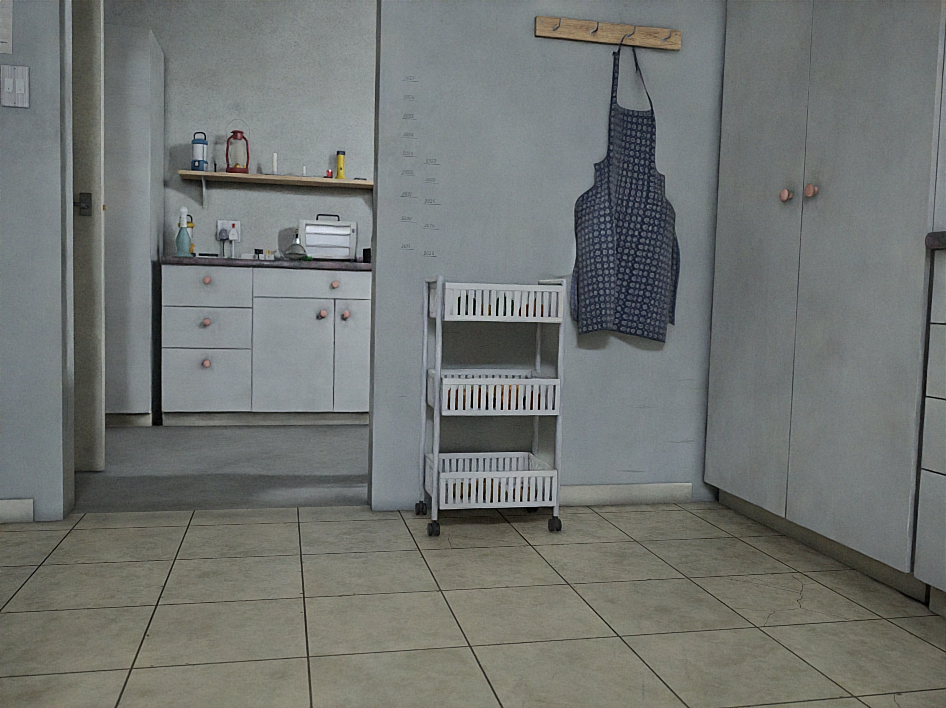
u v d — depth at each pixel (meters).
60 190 2.512
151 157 4.230
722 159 2.912
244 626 1.809
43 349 2.535
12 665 1.595
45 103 2.486
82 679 1.546
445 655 1.691
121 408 4.247
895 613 1.990
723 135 2.907
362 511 2.782
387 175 2.719
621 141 2.858
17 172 2.483
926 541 1.958
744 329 2.761
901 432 2.057
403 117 2.716
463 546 2.426
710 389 2.976
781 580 2.204
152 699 1.478
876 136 2.156
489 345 2.835
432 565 2.249
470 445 2.847
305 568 2.197
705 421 3.031
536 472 2.540
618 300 2.881
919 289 2.005
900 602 2.065
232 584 2.063
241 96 4.736
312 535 2.494
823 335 2.358
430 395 2.669
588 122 2.852
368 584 2.089
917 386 2.009
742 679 1.620
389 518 2.705
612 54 2.816
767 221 2.637
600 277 2.747
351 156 4.893
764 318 2.647
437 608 1.942
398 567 2.225
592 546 2.460
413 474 2.811
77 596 1.956
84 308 3.192
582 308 2.791
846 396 2.259
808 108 2.437
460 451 2.841
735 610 1.981
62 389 2.561
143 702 1.467
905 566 2.040
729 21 2.877
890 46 2.110
